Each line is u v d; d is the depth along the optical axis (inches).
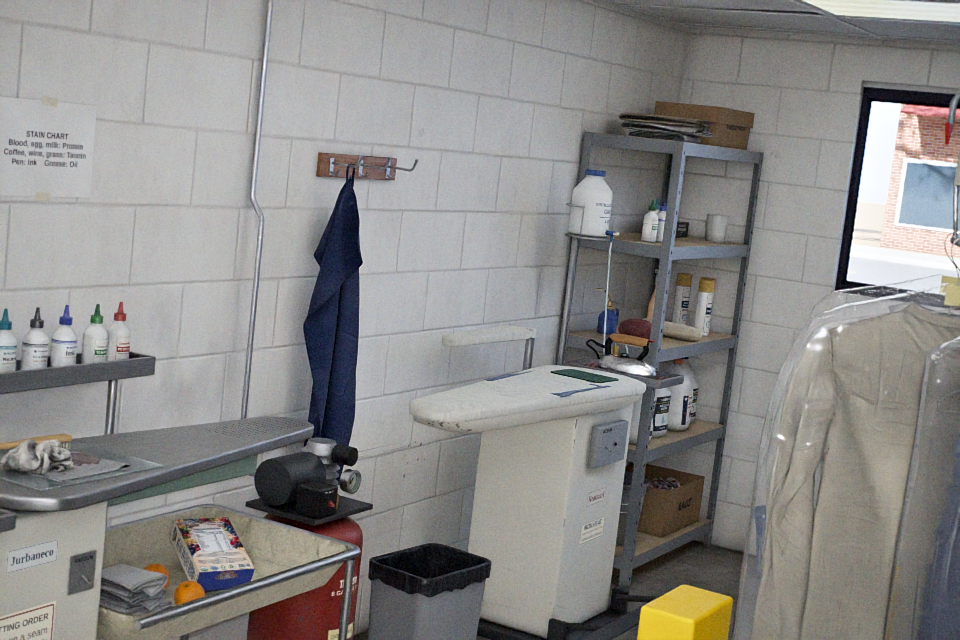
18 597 110.86
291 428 142.46
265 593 132.83
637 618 193.68
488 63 199.30
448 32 189.42
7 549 109.12
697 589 82.59
